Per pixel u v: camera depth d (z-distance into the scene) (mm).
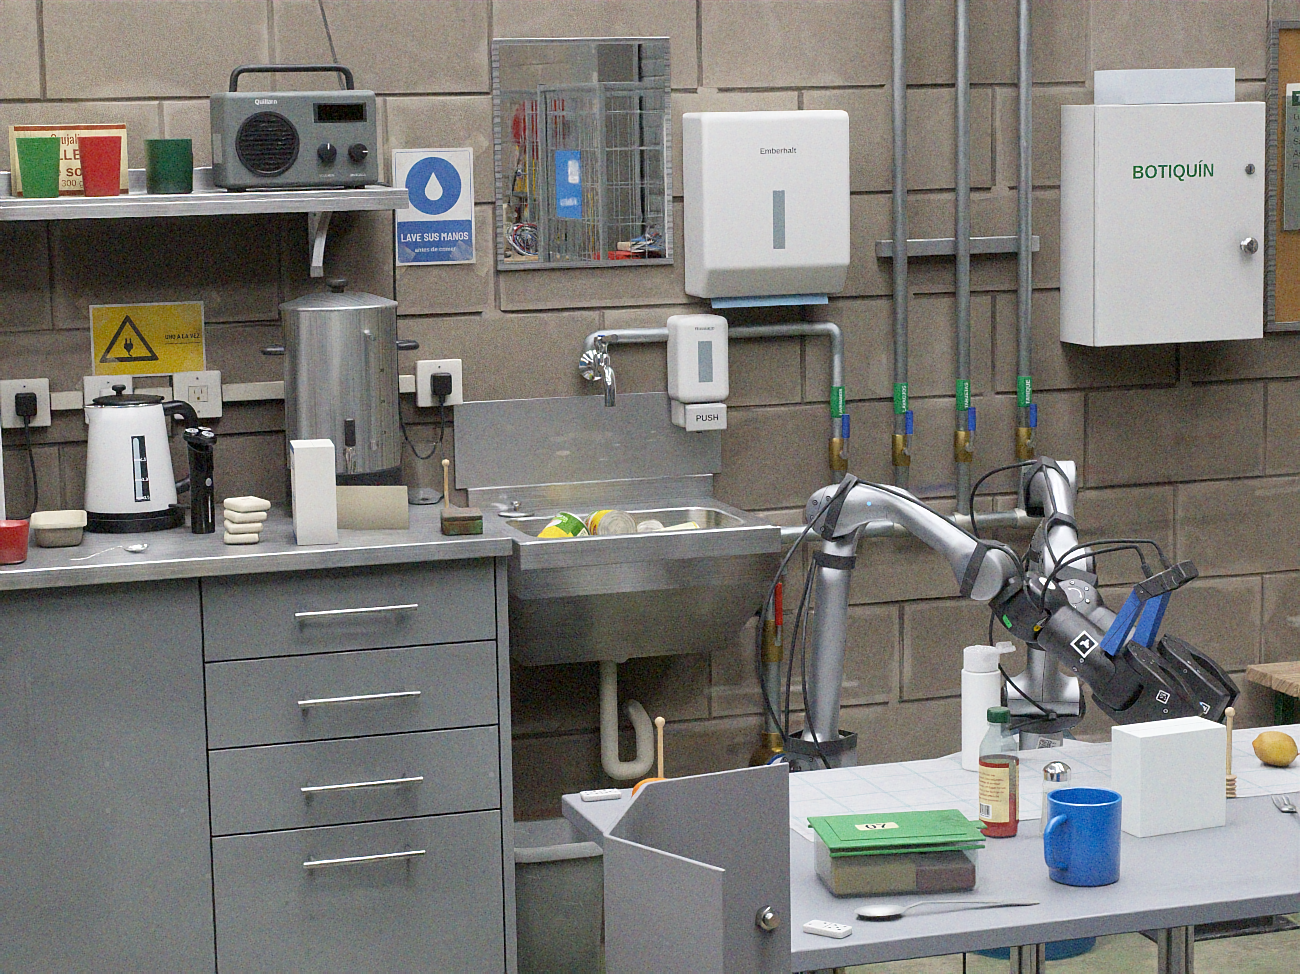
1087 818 2961
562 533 4824
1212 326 5292
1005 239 5275
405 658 4465
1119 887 2972
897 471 5241
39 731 4298
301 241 4895
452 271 4986
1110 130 5174
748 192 5001
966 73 5176
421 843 4513
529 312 5046
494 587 4510
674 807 1825
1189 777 3187
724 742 5263
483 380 5029
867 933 2824
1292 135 5454
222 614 4364
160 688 4348
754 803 1854
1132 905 2905
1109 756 3559
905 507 3515
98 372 4811
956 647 5391
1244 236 5289
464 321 5004
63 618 4288
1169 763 3174
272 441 4925
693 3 5061
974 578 3455
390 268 4950
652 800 1817
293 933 4465
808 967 2780
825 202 5049
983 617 5400
